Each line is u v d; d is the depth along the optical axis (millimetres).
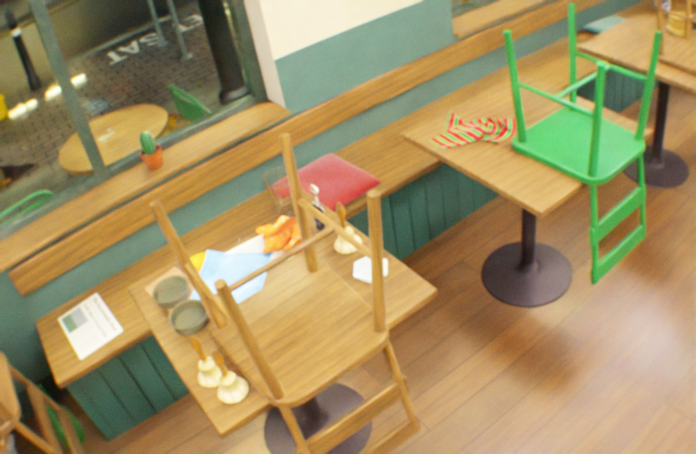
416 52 2856
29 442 2293
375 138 2868
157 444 2237
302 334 1562
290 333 1571
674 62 2427
